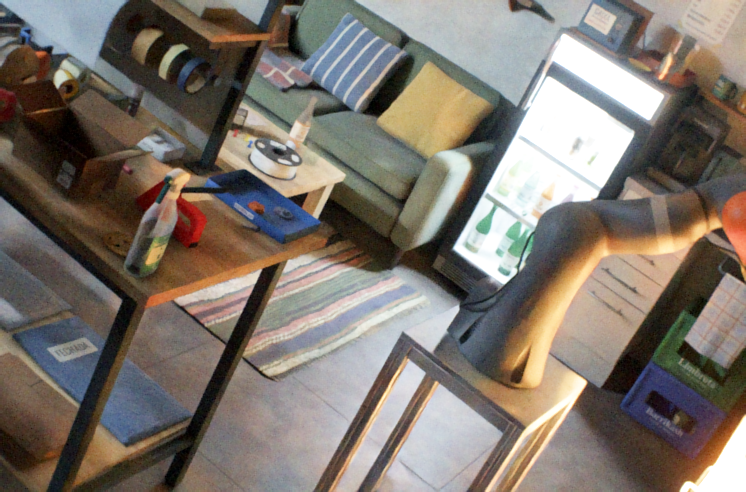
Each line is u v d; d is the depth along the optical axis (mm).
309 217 2817
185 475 3211
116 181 2534
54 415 2761
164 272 2330
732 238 2464
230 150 4215
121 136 2518
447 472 3815
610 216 2586
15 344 3012
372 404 2752
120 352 2376
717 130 4516
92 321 3652
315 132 4936
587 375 4909
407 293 4838
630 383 5070
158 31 2685
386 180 4804
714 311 4405
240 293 4217
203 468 3274
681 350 4719
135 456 3184
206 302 4058
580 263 2526
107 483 2744
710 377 4580
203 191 2417
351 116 5119
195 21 2514
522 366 2673
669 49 4812
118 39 2722
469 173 4868
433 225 4884
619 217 2567
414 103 5079
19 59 2600
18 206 2444
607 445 4474
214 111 2811
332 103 5192
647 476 4399
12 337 3031
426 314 4760
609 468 4322
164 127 2951
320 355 4096
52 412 2767
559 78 4623
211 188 2402
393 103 5137
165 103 2884
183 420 3062
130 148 2502
